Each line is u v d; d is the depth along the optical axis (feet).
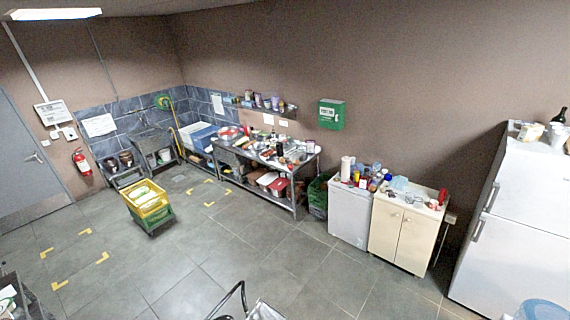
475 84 7.117
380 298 8.295
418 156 9.036
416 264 8.430
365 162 10.606
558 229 5.415
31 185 12.706
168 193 14.450
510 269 6.407
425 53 7.579
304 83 10.929
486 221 6.294
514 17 6.091
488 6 6.298
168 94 16.892
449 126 7.988
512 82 6.601
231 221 12.029
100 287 9.394
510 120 6.773
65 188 13.809
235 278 9.323
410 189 8.435
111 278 9.705
